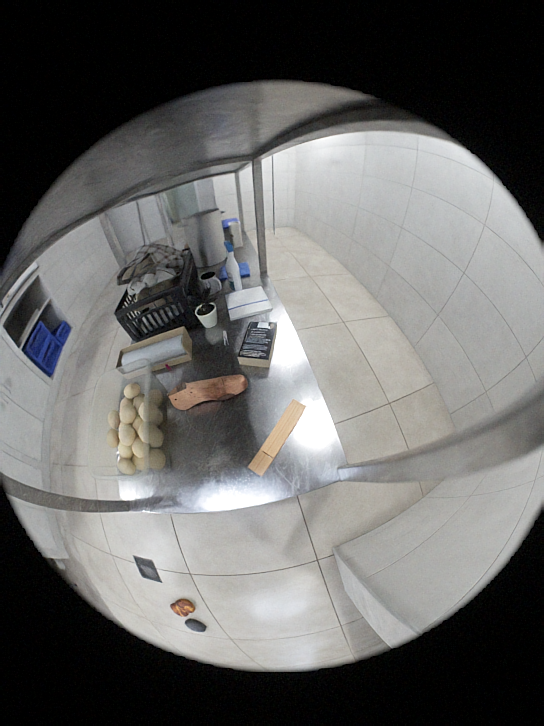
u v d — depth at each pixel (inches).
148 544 16.47
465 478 15.26
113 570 9.73
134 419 17.79
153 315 24.34
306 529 20.02
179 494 16.64
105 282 61.19
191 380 24.17
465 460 3.60
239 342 27.30
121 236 72.76
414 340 34.81
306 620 9.52
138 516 19.03
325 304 42.24
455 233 13.73
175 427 20.80
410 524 14.63
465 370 22.11
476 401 19.89
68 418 26.63
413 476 6.55
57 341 32.28
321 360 34.01
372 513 20.36
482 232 8.10
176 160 7.72
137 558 14.18
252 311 30.09
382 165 16.60
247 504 16.56
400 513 19.55
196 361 25.75
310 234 66.17
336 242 51.43
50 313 28.65
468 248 12.88
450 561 3.85
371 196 26.85
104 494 19.63
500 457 2.06
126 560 12.92
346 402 29.76
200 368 25.13
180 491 16.84
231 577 15.34
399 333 37.91
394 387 30.90
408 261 28.20
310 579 15.22
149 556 15.08
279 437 18.85
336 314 40.44
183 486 17.19
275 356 25.90
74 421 26.48
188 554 16.88
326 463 18.72
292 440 20.17
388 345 35.95
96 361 35.69
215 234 34.51
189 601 10.60
